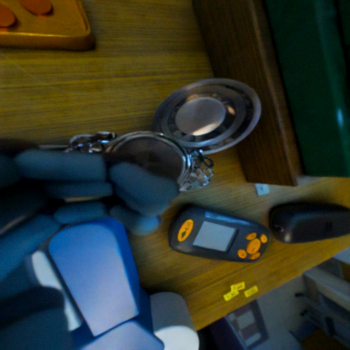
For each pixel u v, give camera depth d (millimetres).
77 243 89
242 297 173
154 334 107
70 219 59
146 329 104
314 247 203
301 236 157
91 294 93
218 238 130
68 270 89
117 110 126
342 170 90
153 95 133
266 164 130
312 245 202
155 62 132
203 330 494
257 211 173
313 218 159
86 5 115
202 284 157
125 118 128
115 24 122
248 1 94
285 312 1474
